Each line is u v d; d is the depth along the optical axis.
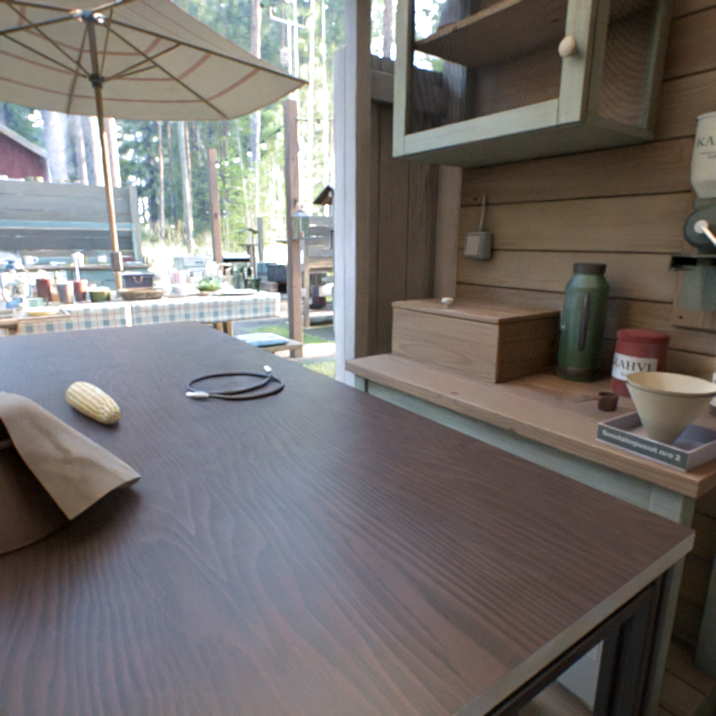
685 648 1.120
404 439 0.752
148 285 3.351
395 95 1.241
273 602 0.412
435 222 1.580
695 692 1.010
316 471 0.646
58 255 4.950
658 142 1.042
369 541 0.496
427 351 1.269
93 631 0.380
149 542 0.492
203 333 1.591
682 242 1.030
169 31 2.664
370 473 0.641
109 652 0.360
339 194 1.380
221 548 0.483
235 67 3.095
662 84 1.021
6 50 2.983
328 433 0.773
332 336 5.907
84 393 0.828
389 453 0.702
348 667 0.349
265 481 0.618
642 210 1.084
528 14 1.036
